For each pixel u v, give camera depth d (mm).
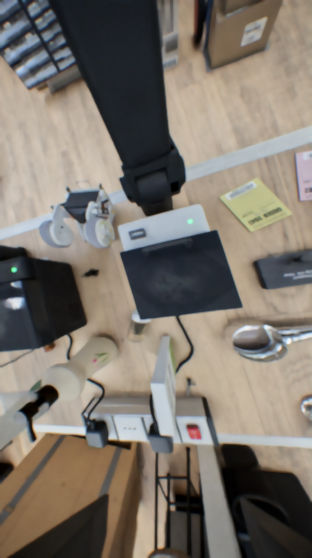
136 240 194
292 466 957
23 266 231
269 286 240
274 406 258
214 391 279
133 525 974
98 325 328
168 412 157
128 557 881
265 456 989
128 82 96
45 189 1323
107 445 1129
